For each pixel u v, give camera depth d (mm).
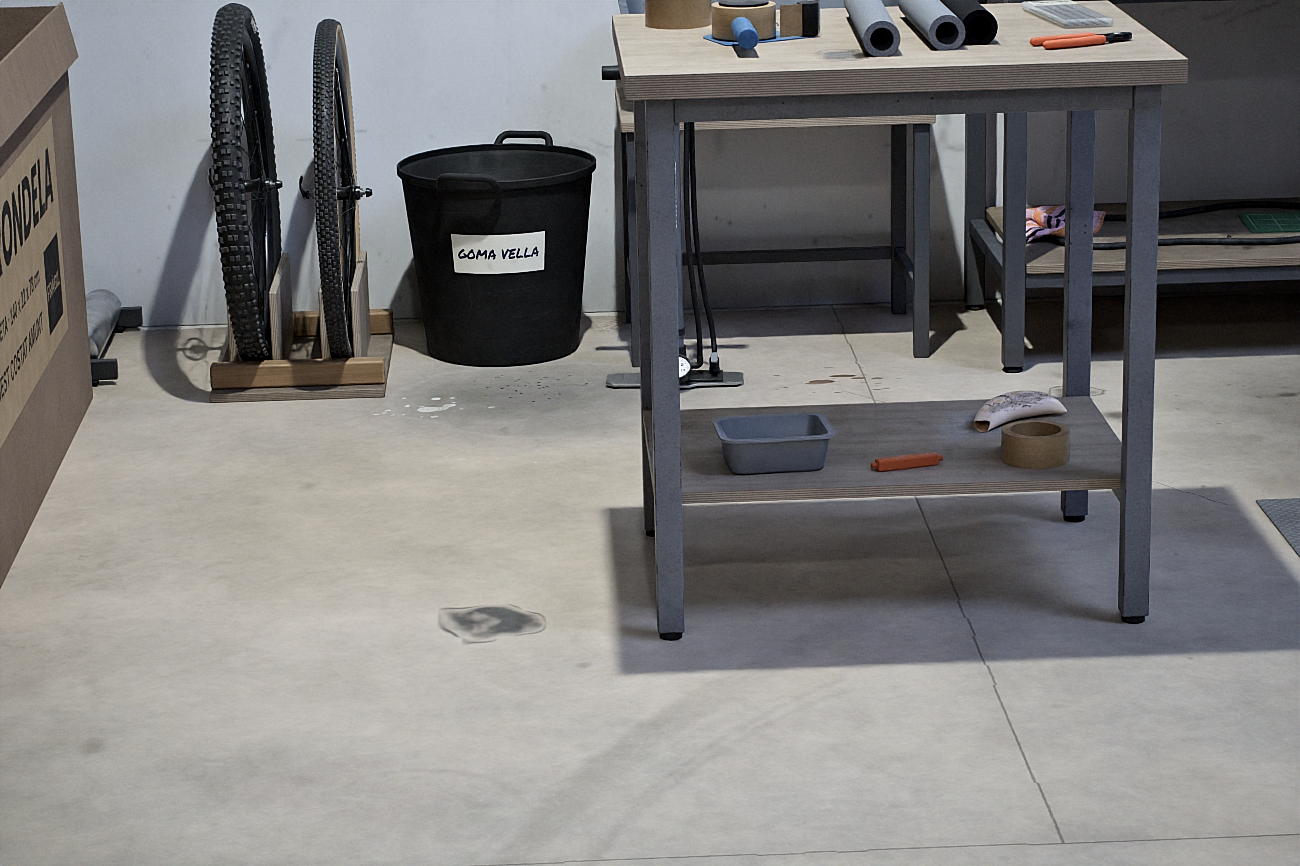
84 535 5048
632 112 5984
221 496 5244
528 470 5353
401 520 5088
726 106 4272
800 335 6243
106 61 6278
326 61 5730
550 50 6312
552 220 5972
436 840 3803
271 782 3997
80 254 5787
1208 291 6518
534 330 6036
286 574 4827
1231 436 5459
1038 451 4532
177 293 6422
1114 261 5870
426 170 6206
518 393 5854
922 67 4233
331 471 5375
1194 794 3889
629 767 4019
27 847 3810
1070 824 3806
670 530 4438
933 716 4171
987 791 3914
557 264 6017
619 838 3796
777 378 5918
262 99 6222
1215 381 5823
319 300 5863
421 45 6297
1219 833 3769
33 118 5280
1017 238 5840
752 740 4102
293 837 3822
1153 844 3741
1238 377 5848
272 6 6262
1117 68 4245
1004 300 5879
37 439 5201
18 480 4992
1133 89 4292
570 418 5674
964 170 6421
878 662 4381
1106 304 6441
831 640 4475
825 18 4701
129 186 6353
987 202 6442
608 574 4791
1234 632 4468
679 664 4391
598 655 4435
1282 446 5390
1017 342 5898
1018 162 5798
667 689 4295
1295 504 5045
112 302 6295
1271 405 5651
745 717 4184
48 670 4427
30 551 4971
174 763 4069
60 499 5248
